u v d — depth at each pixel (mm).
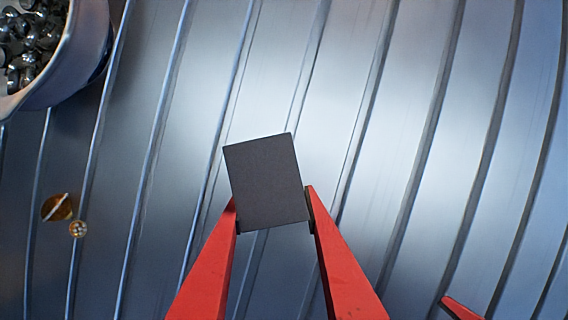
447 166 244
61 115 269
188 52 256
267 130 254
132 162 265
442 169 244
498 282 254
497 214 242
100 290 274
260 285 261
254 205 146
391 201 249
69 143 269
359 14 244
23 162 275
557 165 236
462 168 243
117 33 261
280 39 250
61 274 277
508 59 243
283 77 251
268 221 146
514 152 239
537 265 241
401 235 251
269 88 253
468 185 243
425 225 248
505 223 242
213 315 95
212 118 258
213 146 259
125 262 272
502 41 235
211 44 255
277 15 249
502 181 241
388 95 245
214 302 100
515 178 240
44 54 227
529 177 238
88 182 275
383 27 254
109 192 268
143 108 262
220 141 270
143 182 269
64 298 279
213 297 102
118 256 271
